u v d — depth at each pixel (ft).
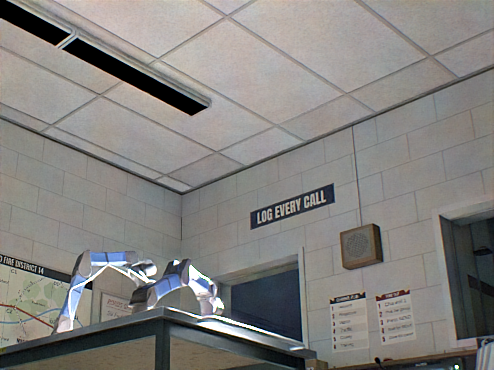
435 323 14.316
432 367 13.298
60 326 9.896
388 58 15.006
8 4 13.769
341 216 16.886
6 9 13.909
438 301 14.405
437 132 15.591
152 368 10.032
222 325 7.948
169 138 18.640
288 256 17.735
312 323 16.598
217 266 19.588
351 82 15.876
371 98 16.411
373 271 15.769
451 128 15.358
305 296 16.943
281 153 19.033
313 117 17.304
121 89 16.661
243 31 14.466
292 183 18.392
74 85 16.622
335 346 15.919
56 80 16.472
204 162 19.768
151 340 8.501
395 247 15.530
